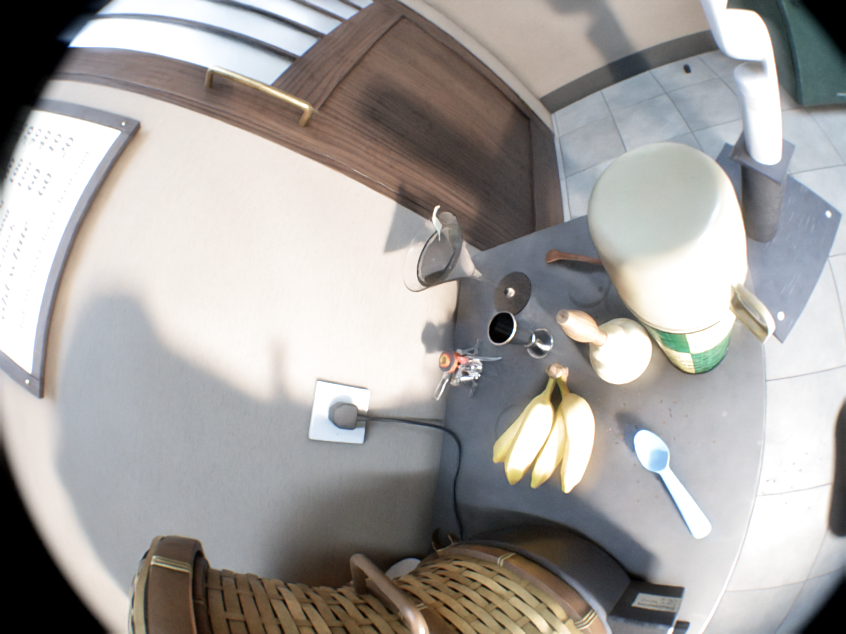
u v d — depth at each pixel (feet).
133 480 0.528
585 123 3.581
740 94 0.707
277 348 1.150
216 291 0.980
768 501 0.977
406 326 1.651
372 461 1.370
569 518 0.956
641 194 0.309
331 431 1.228
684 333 0.394
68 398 0.351
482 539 0.883
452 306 1.915
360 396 1.362
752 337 0.643
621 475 0.878
